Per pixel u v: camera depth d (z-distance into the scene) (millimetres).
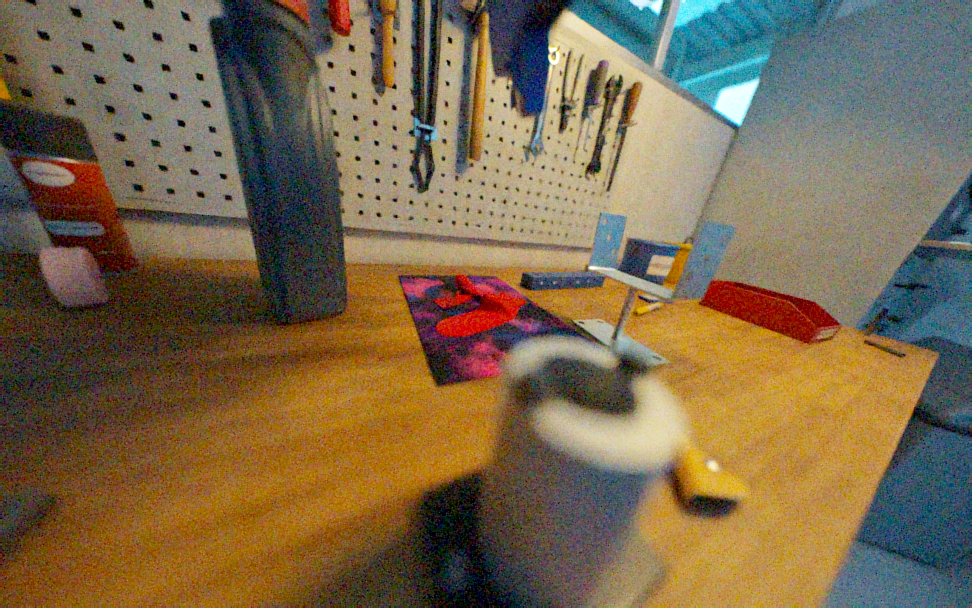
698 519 171
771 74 994
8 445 155
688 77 5975
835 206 871
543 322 440
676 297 302
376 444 189
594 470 76
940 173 709
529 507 92
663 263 840
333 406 216
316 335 311
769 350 477
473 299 498
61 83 362
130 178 422
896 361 519
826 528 178
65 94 367
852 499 203
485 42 535
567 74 661
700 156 1058
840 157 858
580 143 767
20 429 164
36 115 304
